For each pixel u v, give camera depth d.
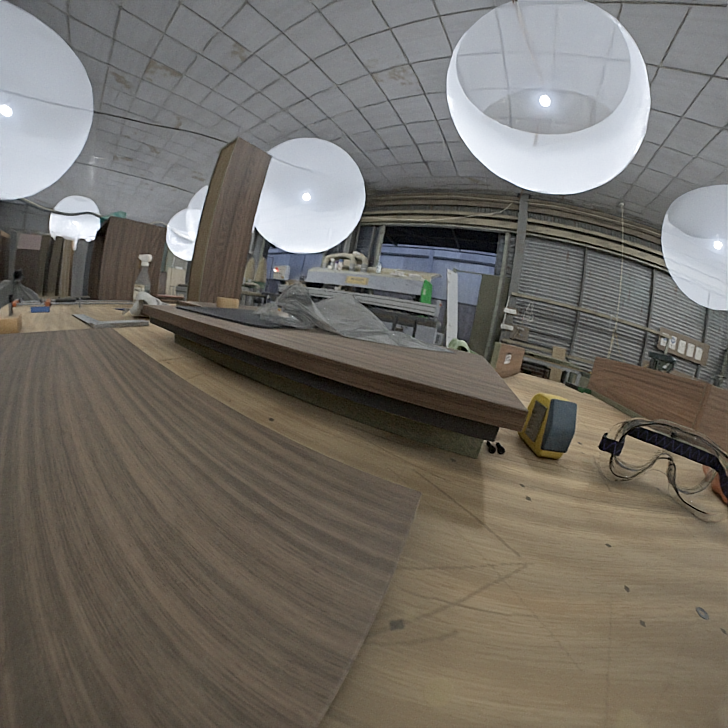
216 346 0.290
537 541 0.111
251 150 1.701
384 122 3.161
